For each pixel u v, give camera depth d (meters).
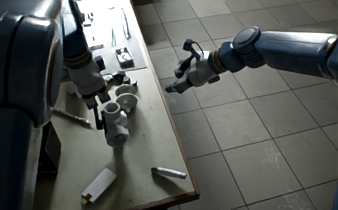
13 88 0.220
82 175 0.790
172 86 0.754
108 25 1.242
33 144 0.250
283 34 0.576
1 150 0.221
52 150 0.740
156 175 0.794
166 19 2.664
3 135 0.222
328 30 2.605
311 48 0.505
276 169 1.688
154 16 2.691
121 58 1.100
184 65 0.785
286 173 1.673
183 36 2.502
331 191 1.607
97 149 0.844
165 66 2.247
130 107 0.943
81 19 0.532
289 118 1.937
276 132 1.860
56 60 0.250
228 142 1.803
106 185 0.764
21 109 0.227
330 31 2.595
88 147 0.848
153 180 0.784
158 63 2.268
